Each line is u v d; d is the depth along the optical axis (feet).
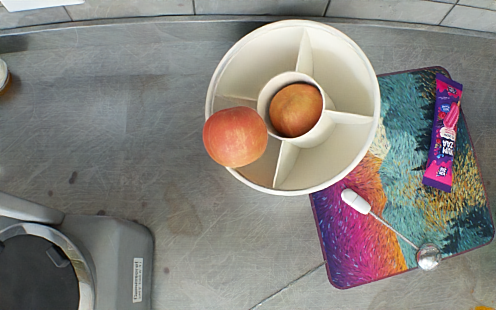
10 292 1.485
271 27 2.010
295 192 1.892
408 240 2.139
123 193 2.213
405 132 2.335
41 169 2.221
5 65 2.227
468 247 2.206
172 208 2.207
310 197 2.237
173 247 2.164
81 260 1.546
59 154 2.243
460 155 2.320
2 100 2.298
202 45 2.409
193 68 2.377
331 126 2.125
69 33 2.219
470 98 2.412
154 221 2.188
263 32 2.040
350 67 2.036
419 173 2.287
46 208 1.552
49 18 2.123
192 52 2.398
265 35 2.055
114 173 2.233
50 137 2.261
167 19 2.187
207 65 2.384
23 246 1.528
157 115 2.310
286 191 1.907
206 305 2.107
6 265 1.507
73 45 2.359
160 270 2.136
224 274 2.145
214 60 2.392
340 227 2.209
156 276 2.128
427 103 2.380
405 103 2.373
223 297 2.119
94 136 2.272
